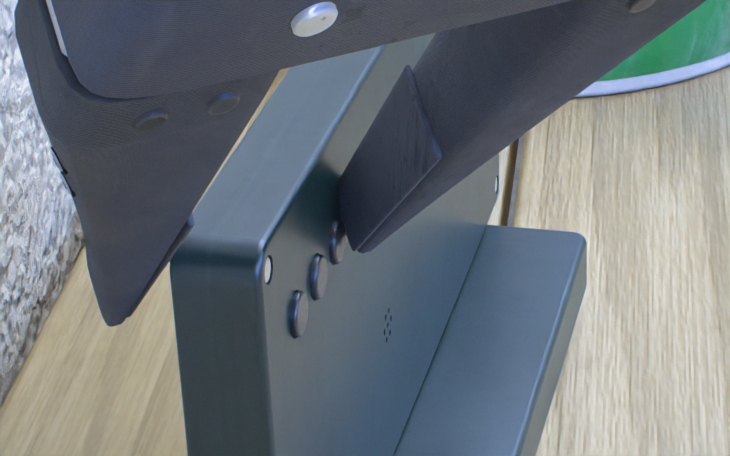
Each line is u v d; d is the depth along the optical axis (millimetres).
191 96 235
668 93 572
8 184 484
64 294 490
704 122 554
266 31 216
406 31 233
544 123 560
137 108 231
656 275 481
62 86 228
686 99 568
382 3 222
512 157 569
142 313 480
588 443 421
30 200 502
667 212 509
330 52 229
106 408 444
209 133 249
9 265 485
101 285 303
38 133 508
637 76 571
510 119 300
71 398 448
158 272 306
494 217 514
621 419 428
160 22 205
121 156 244
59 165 249
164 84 218
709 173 527
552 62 282
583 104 569
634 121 557
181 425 436
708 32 574
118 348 466
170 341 468
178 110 237
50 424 440
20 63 492
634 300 472
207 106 239
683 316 464
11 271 487
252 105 247
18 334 493
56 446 432
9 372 486
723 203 512
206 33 210
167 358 461
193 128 244
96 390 451
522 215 512
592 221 507
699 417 427
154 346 466
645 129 552
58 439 434
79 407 445
